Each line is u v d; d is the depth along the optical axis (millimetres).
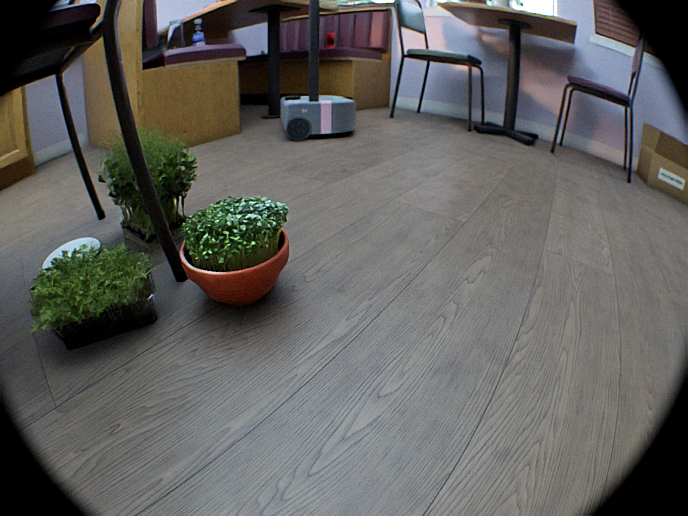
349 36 2319
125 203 571
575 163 1345
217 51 1236
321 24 2418
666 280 477
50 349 330
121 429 258
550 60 1608
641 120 1337
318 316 442
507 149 1401
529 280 507
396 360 374
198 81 1228
